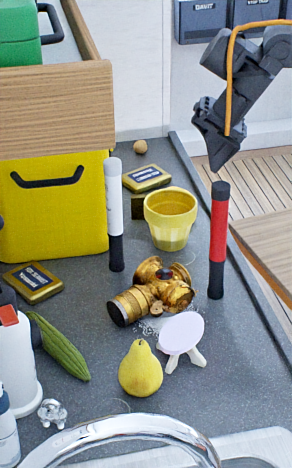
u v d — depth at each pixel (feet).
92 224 4.712
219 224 4.162
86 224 4.704
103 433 2.183
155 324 4.303
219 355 4.093
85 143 2.690
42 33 3.249
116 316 4.247
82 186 4.542
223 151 4.476
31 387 3.727
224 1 10.759
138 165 5.802
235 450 3.568
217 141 4.443
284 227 5.229
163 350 3.891
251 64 4.172
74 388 3.909
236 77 4.210
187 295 4.290
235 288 4.561
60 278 4.661
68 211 4.626
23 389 3.683
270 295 9.216
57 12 3.464
